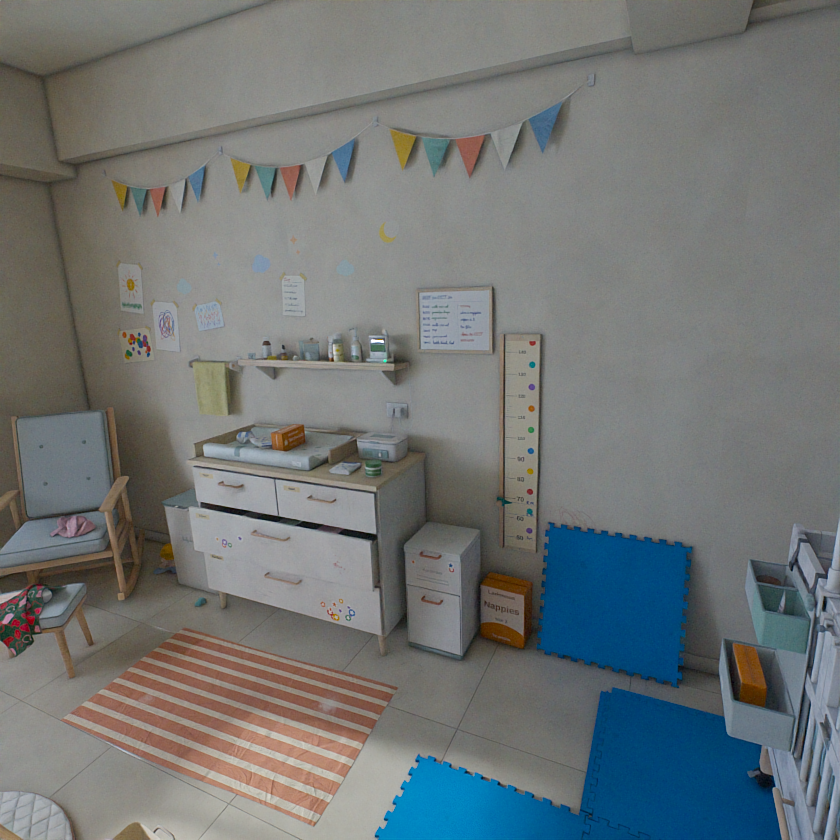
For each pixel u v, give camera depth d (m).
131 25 2.557
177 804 1.798
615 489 2.329
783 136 1.818
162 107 2.780
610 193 2.080
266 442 2.743
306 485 2.410
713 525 2.191
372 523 2.298
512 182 2.227
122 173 3.151
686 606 2.237
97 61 2.898
